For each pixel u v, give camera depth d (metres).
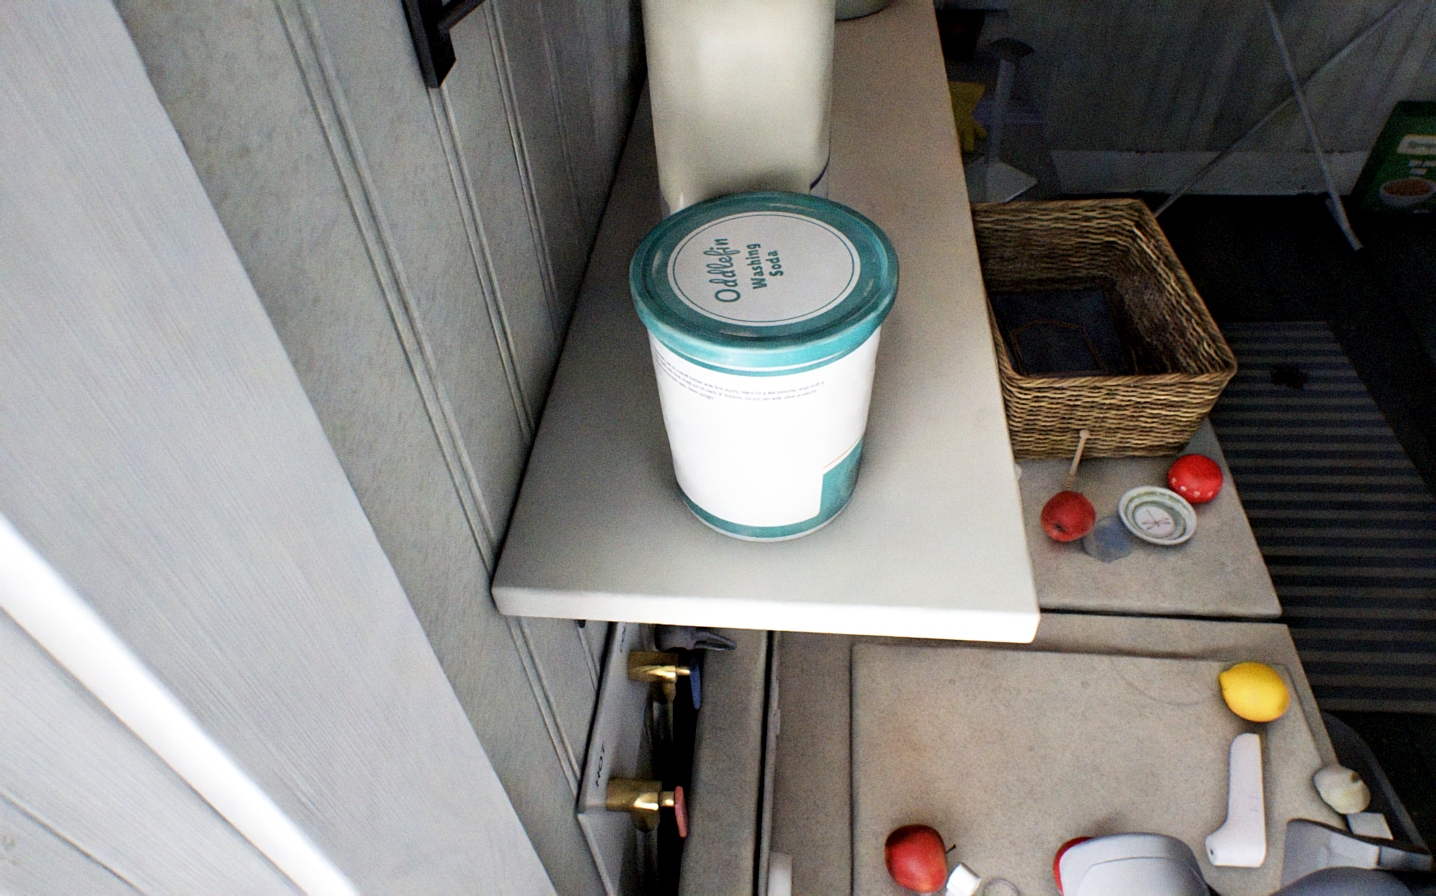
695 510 0.453
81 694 0.192
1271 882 0.905
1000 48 1.616
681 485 0.453
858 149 0.689
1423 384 2.645
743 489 0.418
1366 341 2.779
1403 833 1.572
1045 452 1.307
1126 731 1.019
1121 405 1.232
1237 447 2.515
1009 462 0.472
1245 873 0.912
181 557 0.195
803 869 0.964
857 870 0.939
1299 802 0.956
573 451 0.496
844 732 1.064
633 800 0.693
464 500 0.410
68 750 0.189
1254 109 3.130
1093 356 1.418
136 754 0.209
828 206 0.411
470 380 0.412
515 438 0.479
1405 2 2.656
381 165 0.319
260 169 0.249
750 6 0.391
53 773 0.186
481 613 0.436
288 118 0.261
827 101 0.447
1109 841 0.471
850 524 0.452
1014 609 0.414
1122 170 3.325
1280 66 3.020
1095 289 1.578
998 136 1.744
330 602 0.258
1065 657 1.085
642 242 0.400
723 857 0.811
